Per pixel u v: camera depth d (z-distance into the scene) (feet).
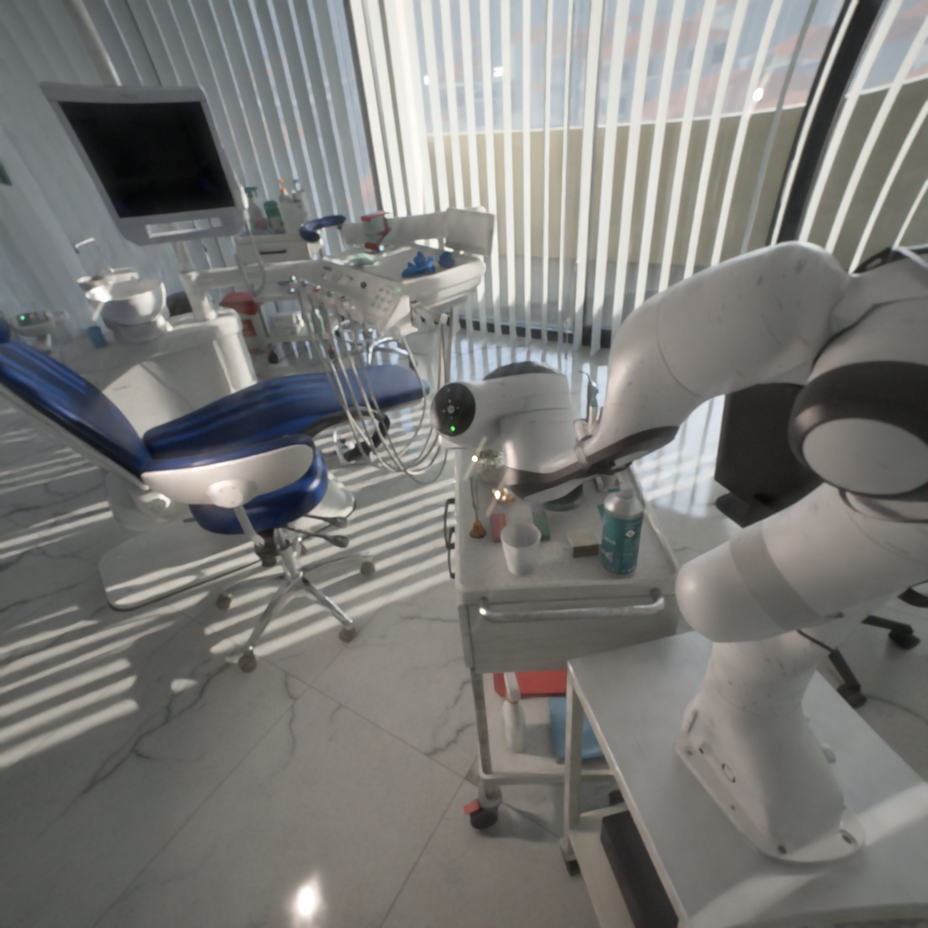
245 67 12.318
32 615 7.596
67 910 4.969
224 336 9.197
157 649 6.919
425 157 12.203
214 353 9.222
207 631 7.065
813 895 2.411
